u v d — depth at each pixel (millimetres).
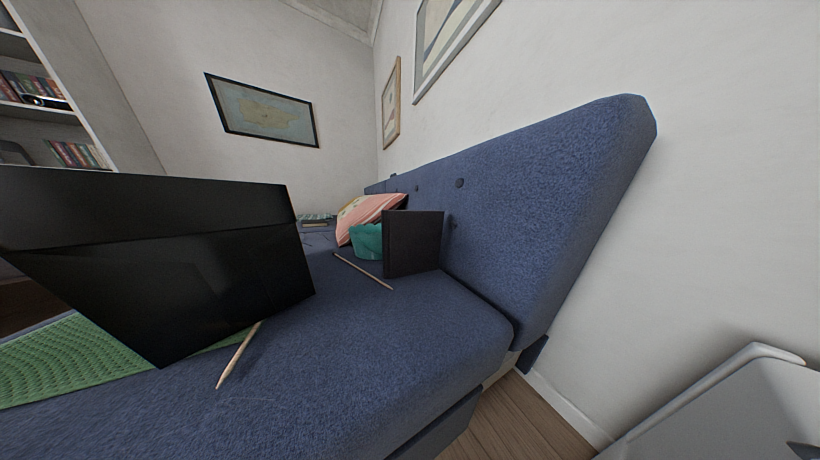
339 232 604
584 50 279
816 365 163
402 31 857
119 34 858
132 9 851
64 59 725
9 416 125
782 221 168
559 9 300
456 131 585
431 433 217
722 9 181
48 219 99
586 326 323
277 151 1313
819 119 151
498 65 417
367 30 1253
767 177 172
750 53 172
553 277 234
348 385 156
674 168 218
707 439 131
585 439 340
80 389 143
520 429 351
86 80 783
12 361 161
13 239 93
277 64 1147
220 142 1156
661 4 212
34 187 94
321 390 151
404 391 158
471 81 499
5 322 565
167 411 132
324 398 145
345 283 340
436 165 437
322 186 1552
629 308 269
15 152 836
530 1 339
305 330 216
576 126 178
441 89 631
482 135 487
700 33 193
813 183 155
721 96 187
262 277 210
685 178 212
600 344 307
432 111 703
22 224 94
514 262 264
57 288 110
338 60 1285
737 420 121
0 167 87
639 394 271
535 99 353
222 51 1024
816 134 152
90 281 119
